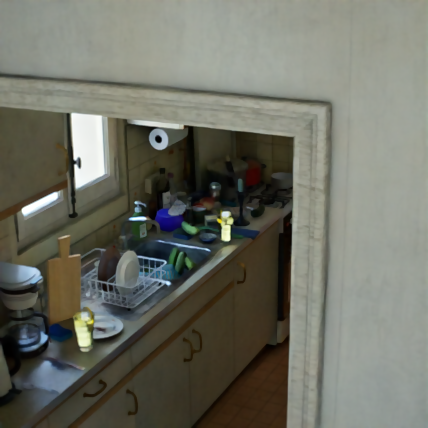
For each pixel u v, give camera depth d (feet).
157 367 12.229
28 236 12.361
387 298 5.514
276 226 15.792
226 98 5.451
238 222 14.948
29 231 12.337
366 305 5.597
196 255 14.045
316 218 5.440
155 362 12.150
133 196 14.680
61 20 5.932
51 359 10.593
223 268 13.865
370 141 5.228
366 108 5.172
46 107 6.167
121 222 14.439
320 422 6.054
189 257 13.895
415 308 5.448
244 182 16.399
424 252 5.300
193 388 13.467
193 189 16.548
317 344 5.742
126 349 11.305
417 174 5.161
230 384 15.438
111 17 5.748
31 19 6.042
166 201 15.008
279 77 5.357
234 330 14.668
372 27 4.992
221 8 5.377
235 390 15.391
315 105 5.213
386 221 5.349
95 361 10.553
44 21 5.998
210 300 13.599
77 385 10.138
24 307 10.442
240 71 5.461
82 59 5.958
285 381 15.657
